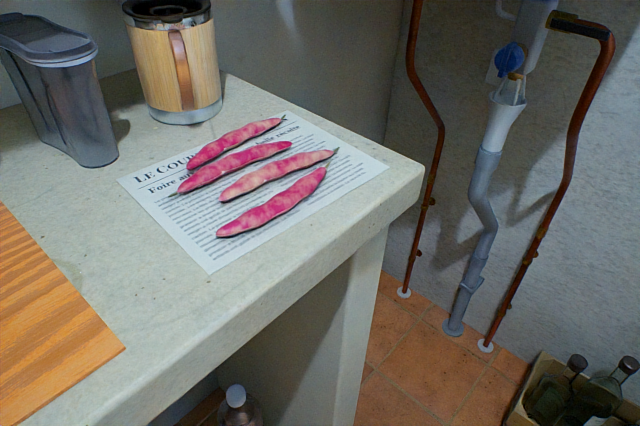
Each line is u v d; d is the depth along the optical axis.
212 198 0.372
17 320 0.272
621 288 0.936
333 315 0.545
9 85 0.482
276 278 0.310
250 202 0.370
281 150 0.424
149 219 0.351
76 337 0.264
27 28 0.369
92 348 0.259
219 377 1.088
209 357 0.288
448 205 1.149
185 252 0.325
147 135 0.448
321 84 0.888
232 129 0.462
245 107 0.500
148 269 0.311
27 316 0.274
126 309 0.285
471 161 1.039
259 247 0.331
